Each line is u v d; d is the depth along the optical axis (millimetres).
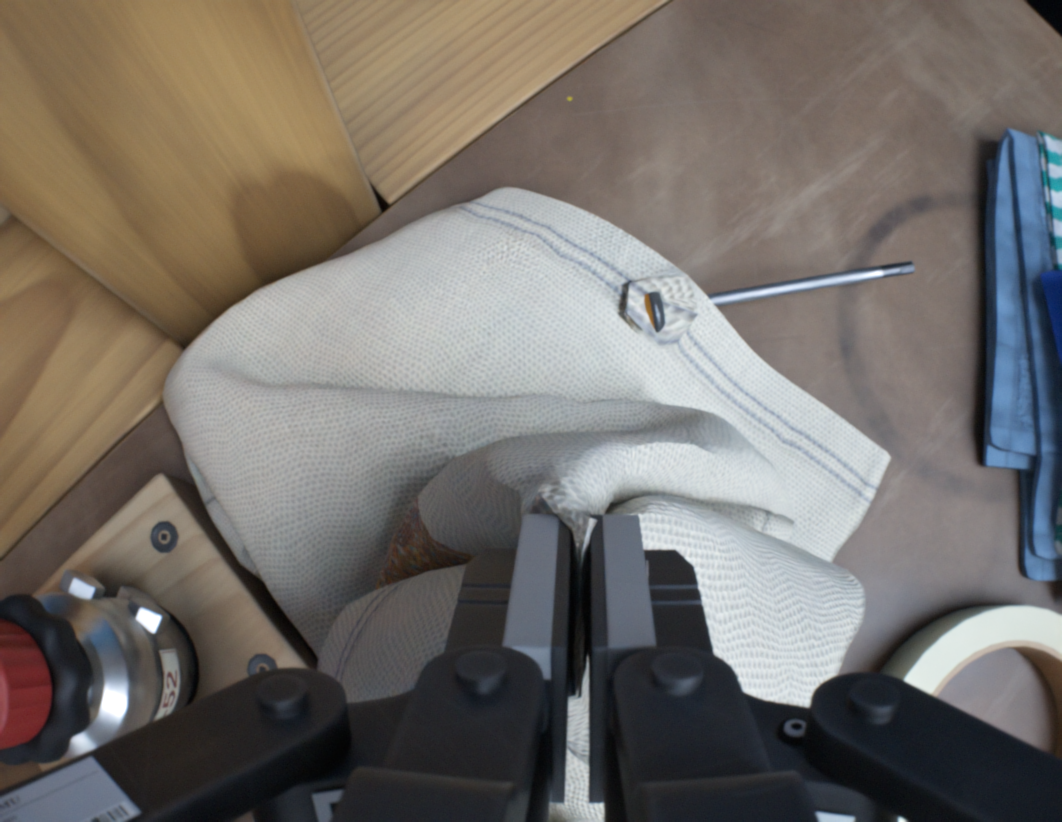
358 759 77
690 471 179
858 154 325
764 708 84
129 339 312
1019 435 289
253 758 69
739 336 298
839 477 296
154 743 69
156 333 312
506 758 70
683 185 322
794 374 307
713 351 294
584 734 128
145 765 66
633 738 73
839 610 186
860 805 71
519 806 65
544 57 335
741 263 315
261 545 246
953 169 324
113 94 176
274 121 232
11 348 312
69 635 181
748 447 218
